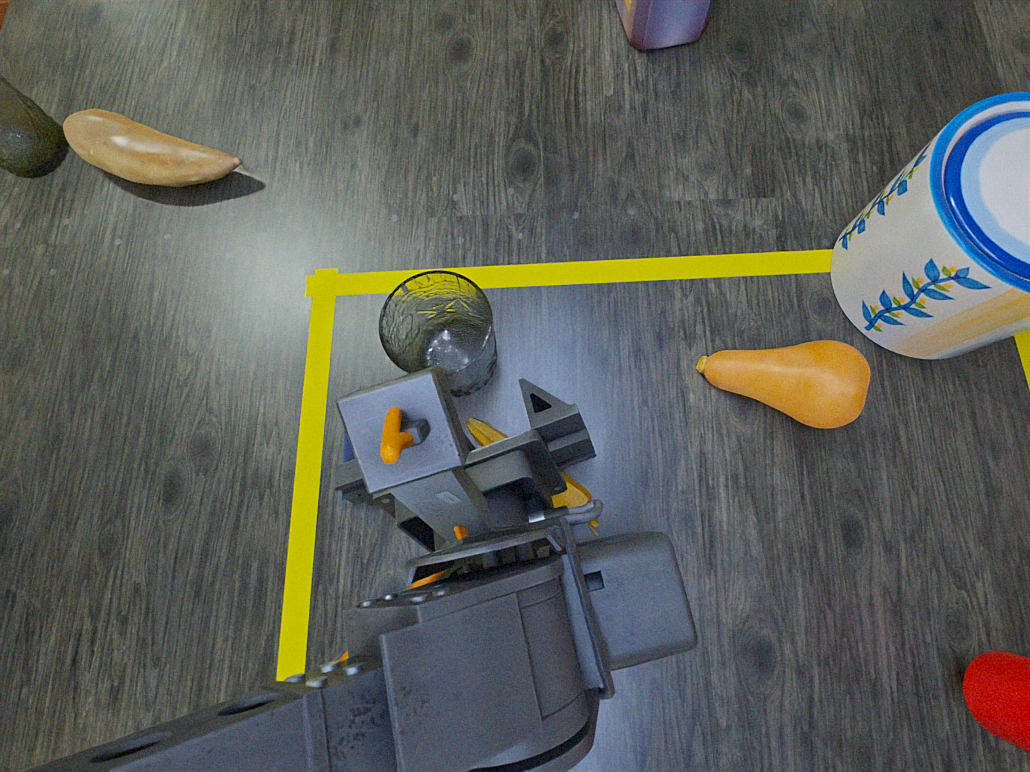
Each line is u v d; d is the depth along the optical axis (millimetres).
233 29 579
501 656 168
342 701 145
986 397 441
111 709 413
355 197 518
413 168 523
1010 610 400
